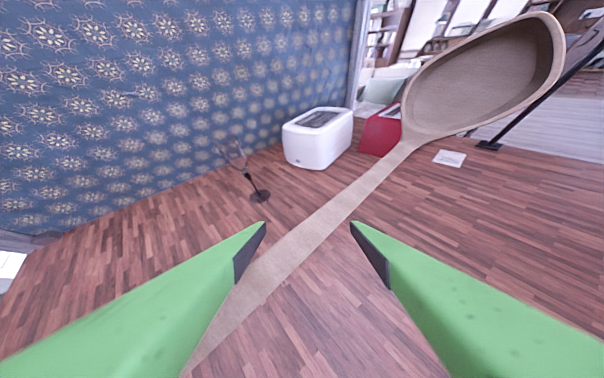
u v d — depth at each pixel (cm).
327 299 31.0
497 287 29.3
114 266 41.6
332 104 89.0
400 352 24.8
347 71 80.4
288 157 62.4
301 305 30.7
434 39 286.8
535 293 28.1
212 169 70.8
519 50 10.4
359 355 25.1
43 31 30.6
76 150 43.0
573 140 169.3
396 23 322.2
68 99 37.1
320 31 60.5
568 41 198.7
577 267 30.1
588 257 31.1
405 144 15.0
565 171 47.5
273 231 43.8
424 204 44.6
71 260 44.5
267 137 77.3
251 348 27.1
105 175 50.1
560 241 33.7
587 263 30.4
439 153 61.0
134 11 34.9
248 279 7.7
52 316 34.4
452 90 13.1
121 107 42.8
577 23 206.4
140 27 36.7
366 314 28.6
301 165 60.4
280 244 8.7
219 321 6.9
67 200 48.5
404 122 14.6
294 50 59.3
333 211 10.4
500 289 29.0
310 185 56.1
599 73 307.4
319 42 62.9
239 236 8.2
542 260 31.6
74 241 49.6
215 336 6.7
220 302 5.1
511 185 46.0
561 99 244.1
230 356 26.7
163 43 40.1
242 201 54.1
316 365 24.8
